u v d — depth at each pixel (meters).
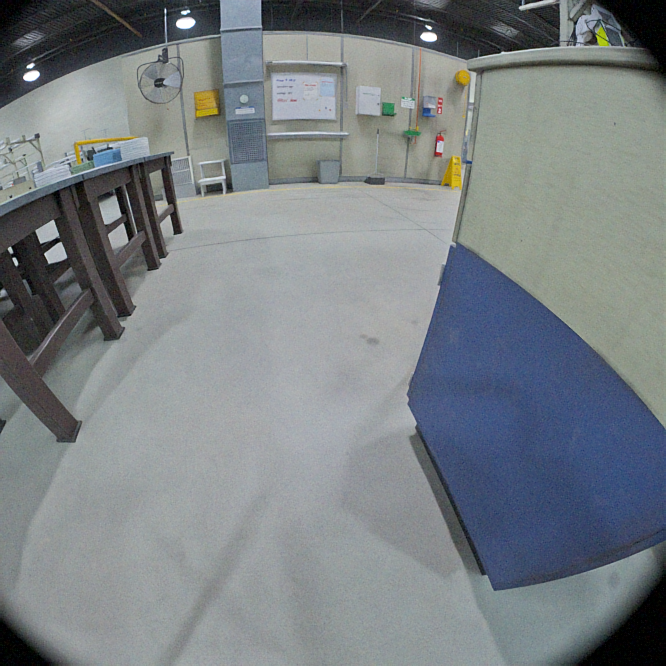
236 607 0.401
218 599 0.411
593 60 0.115
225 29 2.312
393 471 0.678
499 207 0.336
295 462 0.710
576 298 0.237
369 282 1.501
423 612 0.379
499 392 0.385
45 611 0.257
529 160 0.260
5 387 0.824
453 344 0.507
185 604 0.389
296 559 0.501
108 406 0.825
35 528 0.429
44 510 0.482
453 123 3.894
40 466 0.589
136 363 1.006
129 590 0.385
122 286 1.213
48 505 0.498
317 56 3.009
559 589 0.329
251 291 1.437
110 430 0.748
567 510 0.229
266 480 0.665
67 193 0.747
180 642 0.313
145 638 0.300
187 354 1.055
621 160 0.142
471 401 0.460
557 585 0.339
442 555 0.482
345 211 2.705
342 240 2.018
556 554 0.225
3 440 0.620
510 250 0.333
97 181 0.981
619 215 0.164
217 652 0.309
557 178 0.228
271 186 4.034
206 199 3.509
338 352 1.064
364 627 0.368
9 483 0.504
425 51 3.055
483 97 0.293
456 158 4.318
